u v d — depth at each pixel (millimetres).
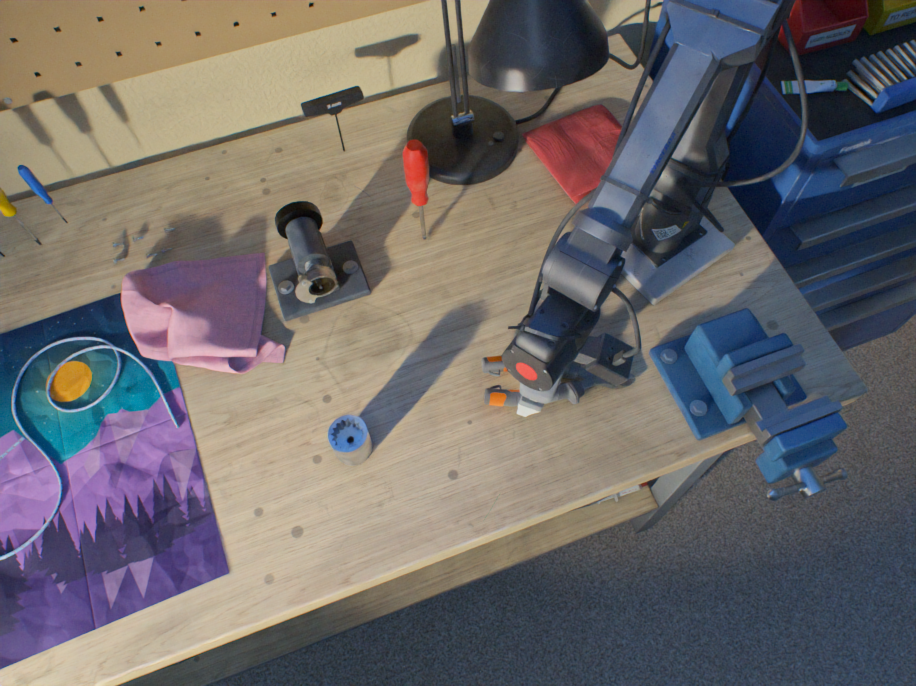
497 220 1004
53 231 1007
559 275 630
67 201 1032
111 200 1031
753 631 1585
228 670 1340
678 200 859
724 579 1637
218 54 951
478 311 936
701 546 1673
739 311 844
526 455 844
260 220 1011
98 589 780
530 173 1043
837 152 960
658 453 843
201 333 895
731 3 567
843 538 1676
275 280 949
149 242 996
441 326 926
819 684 1534
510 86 639
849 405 1831
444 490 826
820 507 1711
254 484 833
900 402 1832
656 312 931
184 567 789
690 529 1691
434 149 1041
